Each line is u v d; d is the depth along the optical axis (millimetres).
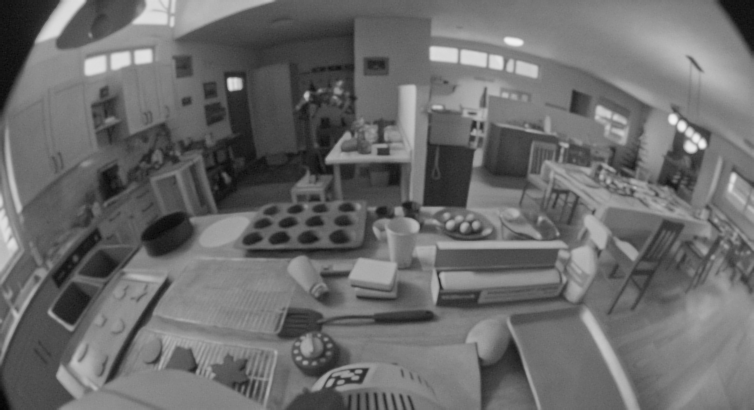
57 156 551
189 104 2453
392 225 636
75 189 946
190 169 2481
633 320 1445
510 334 475
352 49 4293
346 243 677
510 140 3593
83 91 602
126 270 567
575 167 2225
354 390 85
